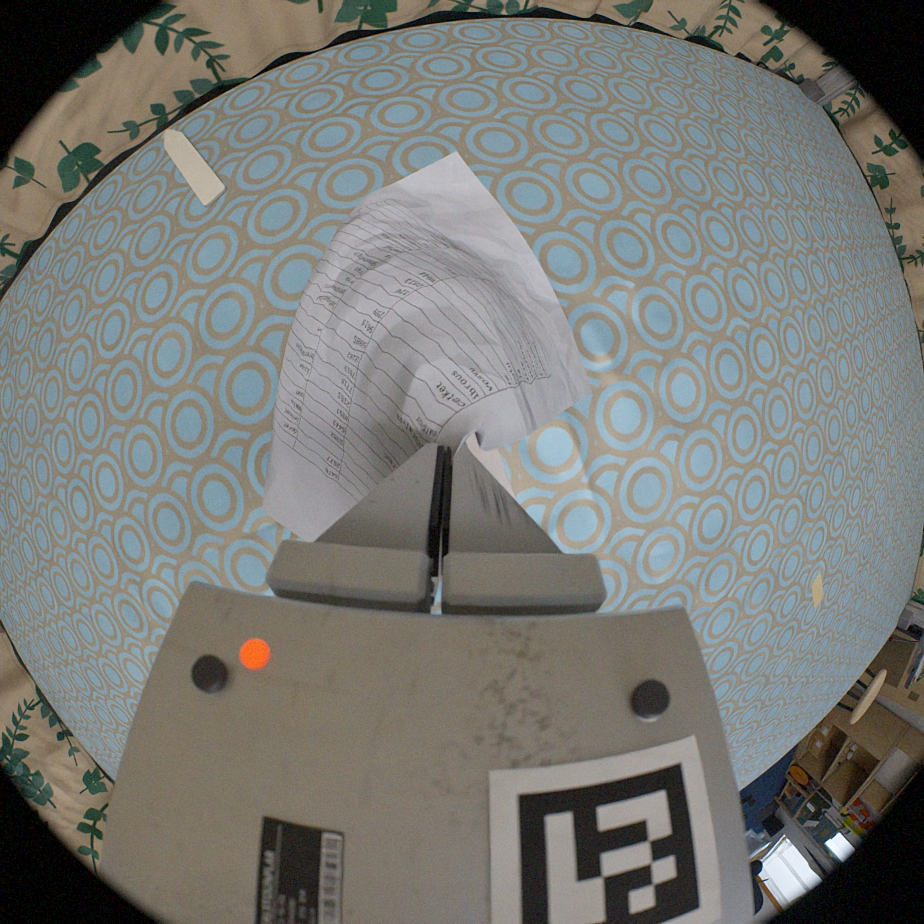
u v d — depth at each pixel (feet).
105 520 0.698
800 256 0.769
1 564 0.646
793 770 5.332
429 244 0.547
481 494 0.286
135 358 0.658
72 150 0.357
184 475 0.711
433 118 0.644
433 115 0.642
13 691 0.551
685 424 0.797
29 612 0.688
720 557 0.860
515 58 0.617
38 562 0.677
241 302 0.674
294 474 0.615
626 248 0.729
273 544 0.751
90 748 0.794
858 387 0.860
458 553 0.219
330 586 0.194
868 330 0.839
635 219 0.720
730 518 0.847
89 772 0.734
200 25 0.263
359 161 0.649
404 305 0.427
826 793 3.831
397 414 0.416
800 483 0.867
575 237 0.717
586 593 0.197
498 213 0.690
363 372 0.452
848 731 3.517
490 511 0.270
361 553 0.214
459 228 0.645
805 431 0.845
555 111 0.659
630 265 0.735
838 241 0.776
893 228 0.758
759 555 0.880
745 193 0.726
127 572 0.722
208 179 0.594
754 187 0.724
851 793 2.743
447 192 0.677
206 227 0.633
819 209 0.751
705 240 0.739
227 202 0.629
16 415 0.604
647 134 0.683
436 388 0.374
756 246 0.752
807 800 4.167
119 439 0.678
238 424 0.711
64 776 0.548
